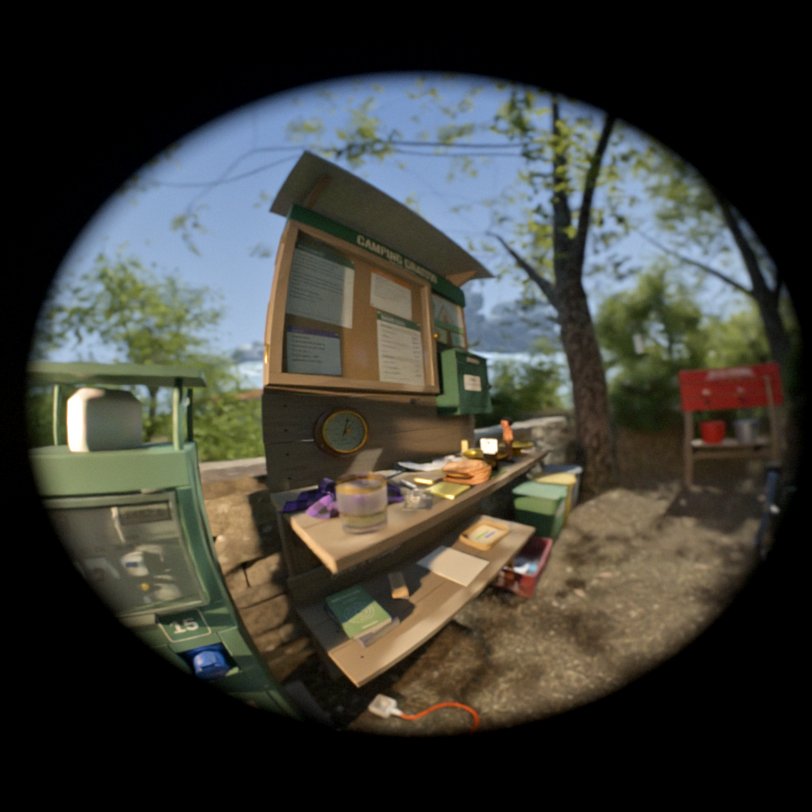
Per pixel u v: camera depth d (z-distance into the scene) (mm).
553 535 1287
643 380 2627
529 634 647
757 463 1483
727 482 1549
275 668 464
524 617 756
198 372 255
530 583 886
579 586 888
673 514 1342
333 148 2042
